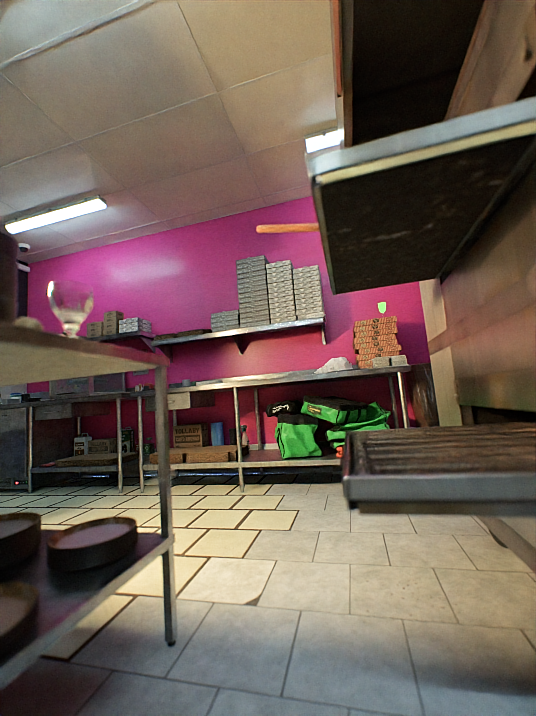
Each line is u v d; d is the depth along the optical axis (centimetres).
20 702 82.3
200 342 358.4
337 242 98.4
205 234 370.7
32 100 215.6
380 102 209.3
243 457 285.0
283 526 183.8
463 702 73.2
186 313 366.8
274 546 159.4
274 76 212.6
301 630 100.1
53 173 281.6
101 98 218.1
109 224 364.4
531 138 62.2
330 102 234.7
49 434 348.3
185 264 373.7
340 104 162.9
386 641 93.0
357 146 68.9
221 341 351.8
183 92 218.5
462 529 161.5
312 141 260.3
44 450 340.7
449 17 169.3
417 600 109.9
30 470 317.6
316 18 181.8
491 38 78.2
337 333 319.5
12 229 343.5
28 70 196.8
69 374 109.9
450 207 84.1
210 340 355.4
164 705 78.4
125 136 249.7
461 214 87.9
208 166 287.6
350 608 108.7
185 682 84.6
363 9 162.8
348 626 100.2
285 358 330.9
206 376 352.4
